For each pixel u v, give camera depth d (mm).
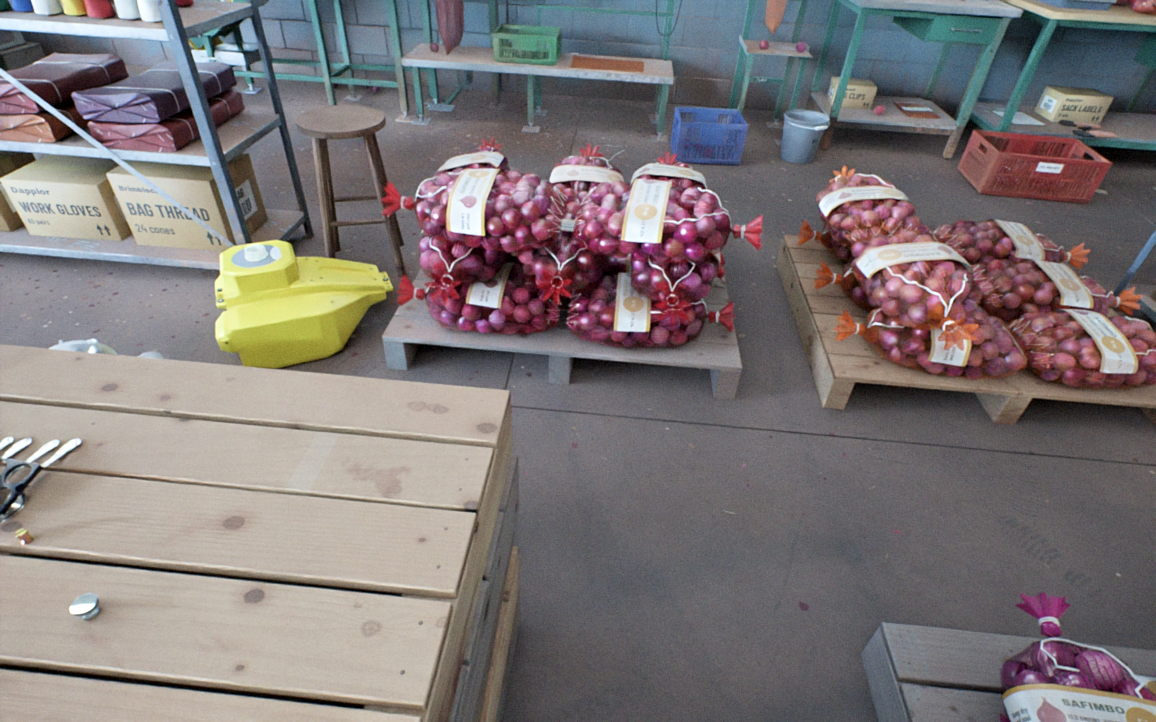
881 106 4027
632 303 2001
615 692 1351
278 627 698
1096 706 988
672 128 4326
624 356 2049
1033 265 2344
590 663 1398
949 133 3990
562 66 3948
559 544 1639
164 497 829
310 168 3504
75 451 885
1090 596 1587
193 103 2051
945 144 4316
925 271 1924
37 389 980
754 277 2772
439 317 2089
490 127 4176
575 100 4741
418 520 819
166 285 2514
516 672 1375
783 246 2778
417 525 813
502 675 1213
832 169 3848
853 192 2392
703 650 1432
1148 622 1537
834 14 4133
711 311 2104
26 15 1989
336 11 4172
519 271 2172
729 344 2130
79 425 925
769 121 4546
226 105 2425
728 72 4615
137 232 2486
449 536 802
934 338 1946
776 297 2648
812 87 4426
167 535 784
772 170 3791
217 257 2472
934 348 1940
